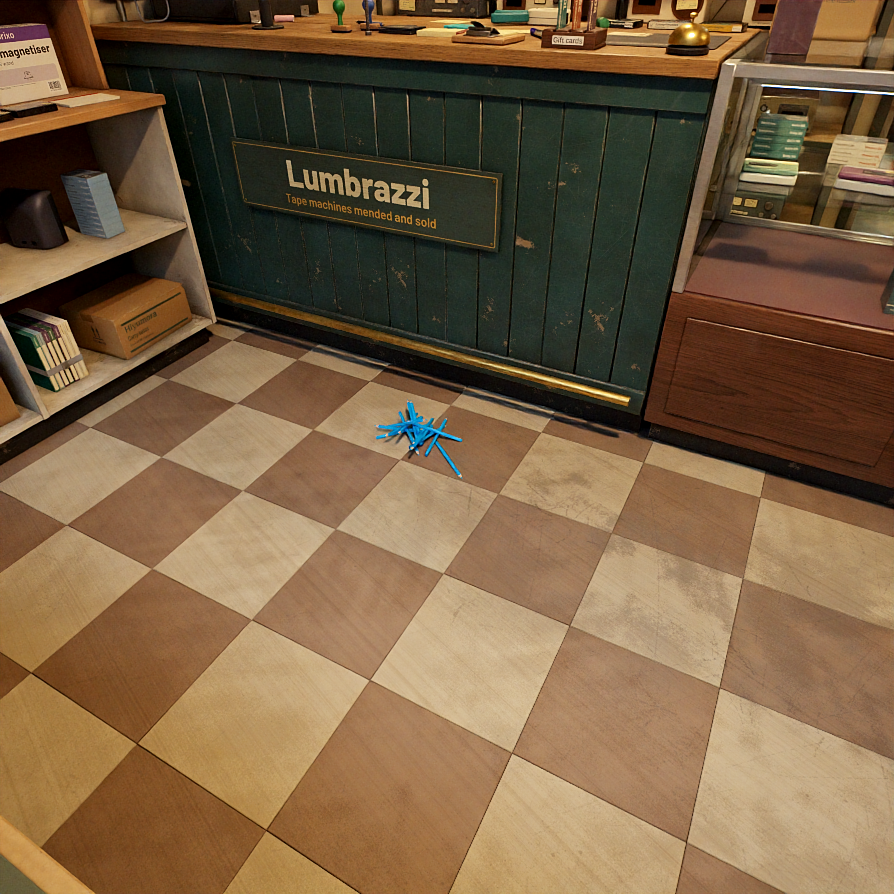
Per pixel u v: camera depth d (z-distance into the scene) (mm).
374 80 1594
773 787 1069
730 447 1722
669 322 1569
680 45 1273
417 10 3036
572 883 962
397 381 2083
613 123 1395
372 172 1740
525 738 1139
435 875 972
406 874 974
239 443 1829
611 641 1296
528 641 1298
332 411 1952
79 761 1114
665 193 1423
